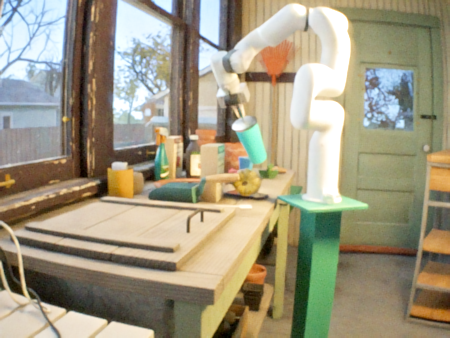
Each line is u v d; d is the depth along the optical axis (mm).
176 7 2246
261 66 3535
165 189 1260
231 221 1072
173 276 683
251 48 1427
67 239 797
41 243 778
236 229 995
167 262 706
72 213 1018
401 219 3376
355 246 3421
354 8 3240
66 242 777
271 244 3450
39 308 618
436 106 3158
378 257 3286
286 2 3408
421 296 2290
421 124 3234
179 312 670
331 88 1167
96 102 1364
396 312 2239
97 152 1394
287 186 1758
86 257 753
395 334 1969
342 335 2022
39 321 589
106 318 784
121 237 794
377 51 3261
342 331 2067
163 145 1695
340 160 3437
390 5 3167
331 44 1140
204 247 849
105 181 1346
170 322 751
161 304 740
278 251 2192
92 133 1360
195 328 666
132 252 741
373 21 3234
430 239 2164
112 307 773
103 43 1370
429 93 3182
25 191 1077
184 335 673
